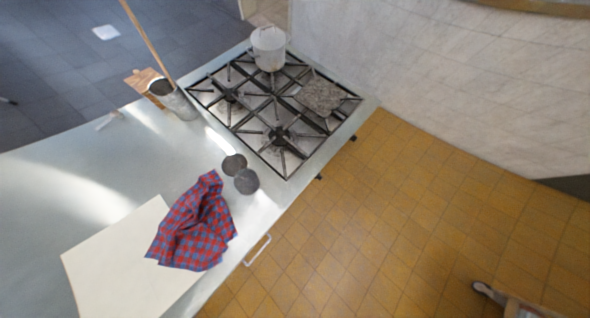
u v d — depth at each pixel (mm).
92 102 1845
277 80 903
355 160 1640
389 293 1229
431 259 1321
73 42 2152
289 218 1409
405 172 1598
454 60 1311
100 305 481
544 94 1222
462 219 1443
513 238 1405
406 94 1650
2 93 1834
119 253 522
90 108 1815
